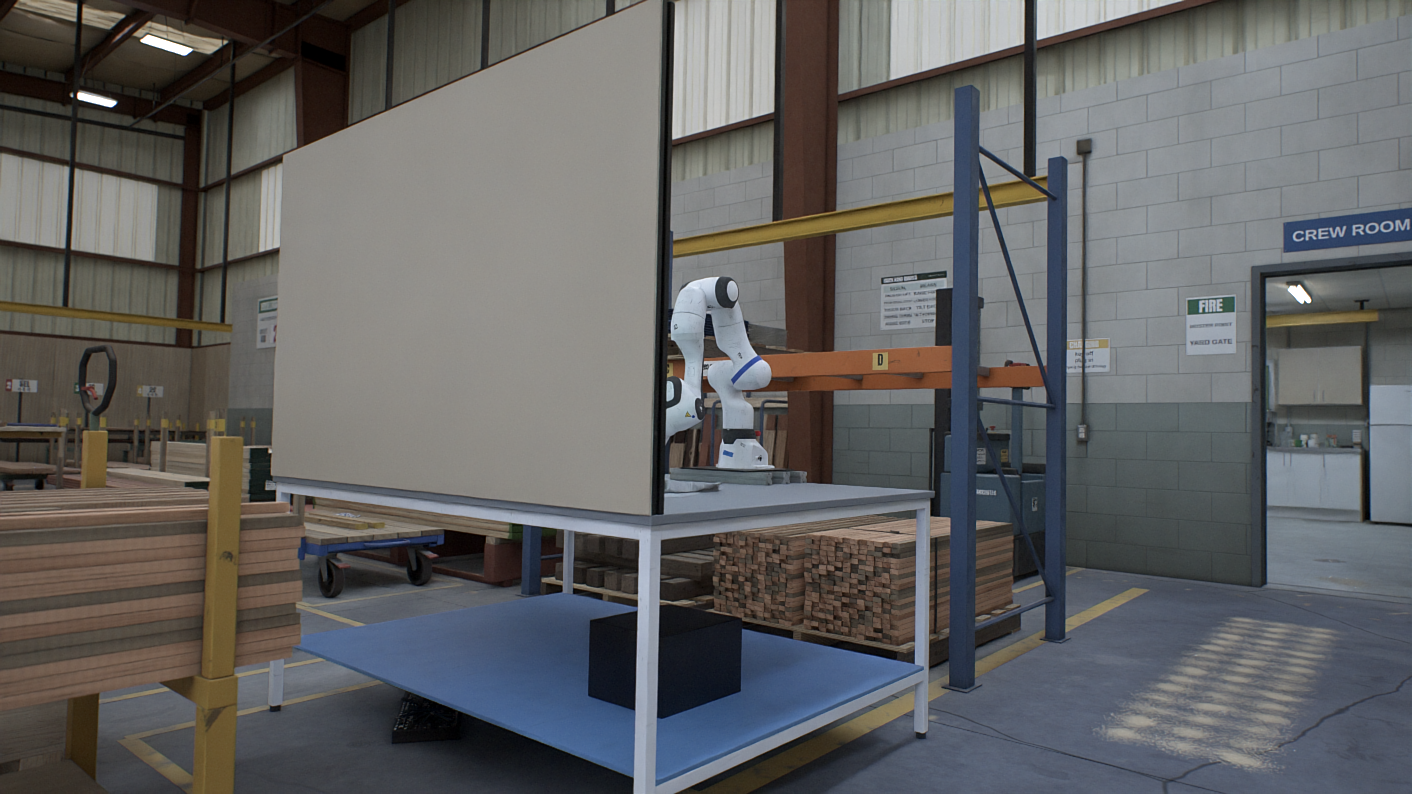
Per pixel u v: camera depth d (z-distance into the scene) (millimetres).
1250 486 5740
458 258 2224
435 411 2262
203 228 18026
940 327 6128
